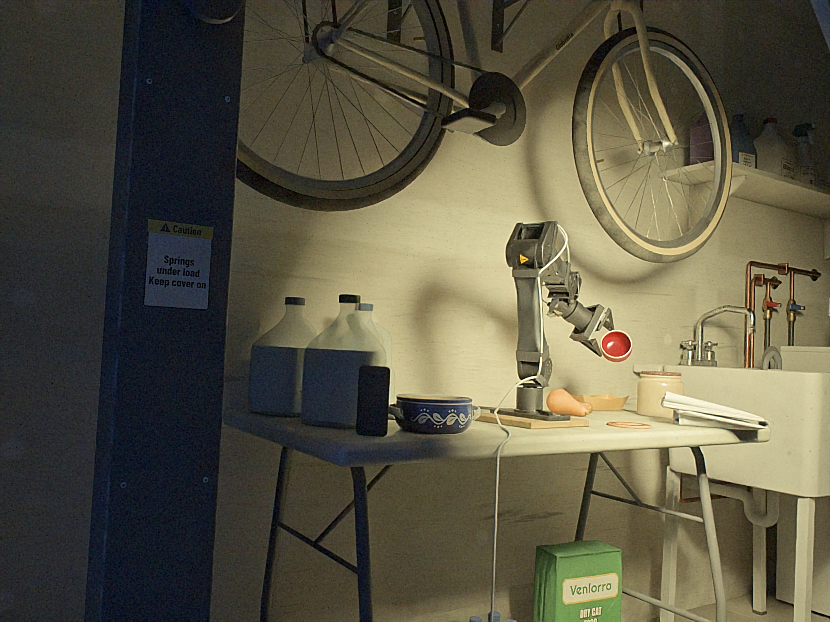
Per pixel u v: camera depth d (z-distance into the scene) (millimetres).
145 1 979
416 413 1318
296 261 1779
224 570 1665
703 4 2696
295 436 1300
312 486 1790
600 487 2344
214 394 1019
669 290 2554
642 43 1918
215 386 1020
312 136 1810
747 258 2815
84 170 1521
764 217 2884
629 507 2417
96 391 1524
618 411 2088
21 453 1446
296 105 1788
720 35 2750
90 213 1525
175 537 986
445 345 2019
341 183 1470
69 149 1506
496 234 2128
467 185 2073
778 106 2955
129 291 960
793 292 2919
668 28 2581
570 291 1797
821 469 1942
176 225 995
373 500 1883
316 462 1797
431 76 1607
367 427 1259
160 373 979
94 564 981
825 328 3118
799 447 1949
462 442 1277
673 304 2564
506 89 1662
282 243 1760
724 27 2765
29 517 1452
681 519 2563
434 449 1241
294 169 1782
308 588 1778
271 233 1745
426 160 1575
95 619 949
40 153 1476
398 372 1933
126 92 1011
